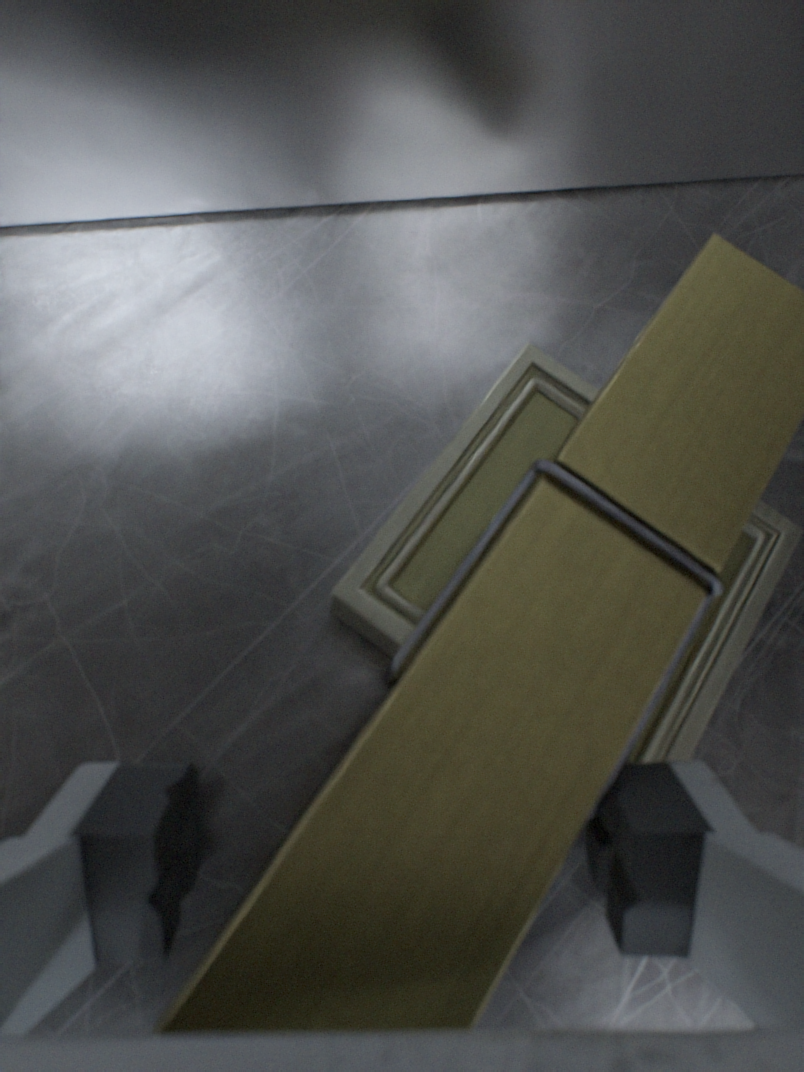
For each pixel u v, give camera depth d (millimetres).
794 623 133
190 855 92
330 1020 73
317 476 128
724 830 79
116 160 125
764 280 116
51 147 120
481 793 83
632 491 99
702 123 148
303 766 111
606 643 92
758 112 149
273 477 126
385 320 141
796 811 121
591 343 147
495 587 92
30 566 115
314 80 119
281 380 133
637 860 80
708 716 109
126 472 123
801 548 138
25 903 72
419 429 134
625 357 114
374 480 129
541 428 124
